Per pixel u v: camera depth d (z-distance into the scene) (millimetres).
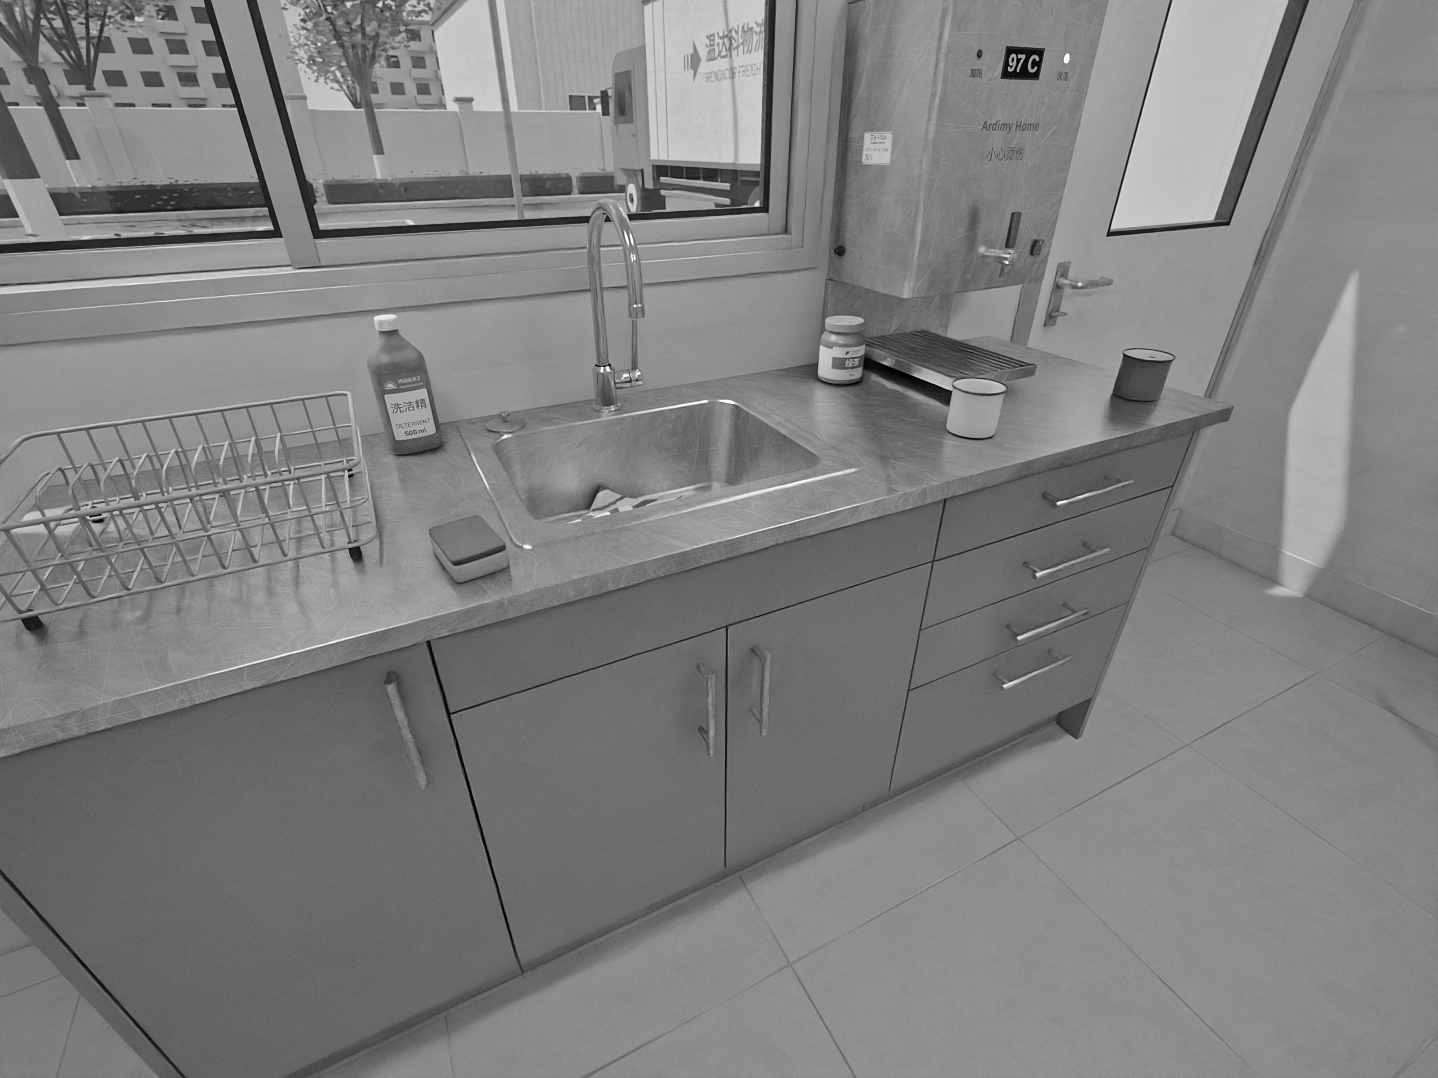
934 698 1338
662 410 1271
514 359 1227
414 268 1087
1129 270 1847
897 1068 1135
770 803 1249
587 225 1195
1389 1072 1124
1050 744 1737
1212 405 1263
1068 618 1346
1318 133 1930
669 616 926
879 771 1373
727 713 1077
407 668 782
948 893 1397
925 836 1511
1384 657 2014
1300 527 2252
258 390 1072
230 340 1026
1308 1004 1213
